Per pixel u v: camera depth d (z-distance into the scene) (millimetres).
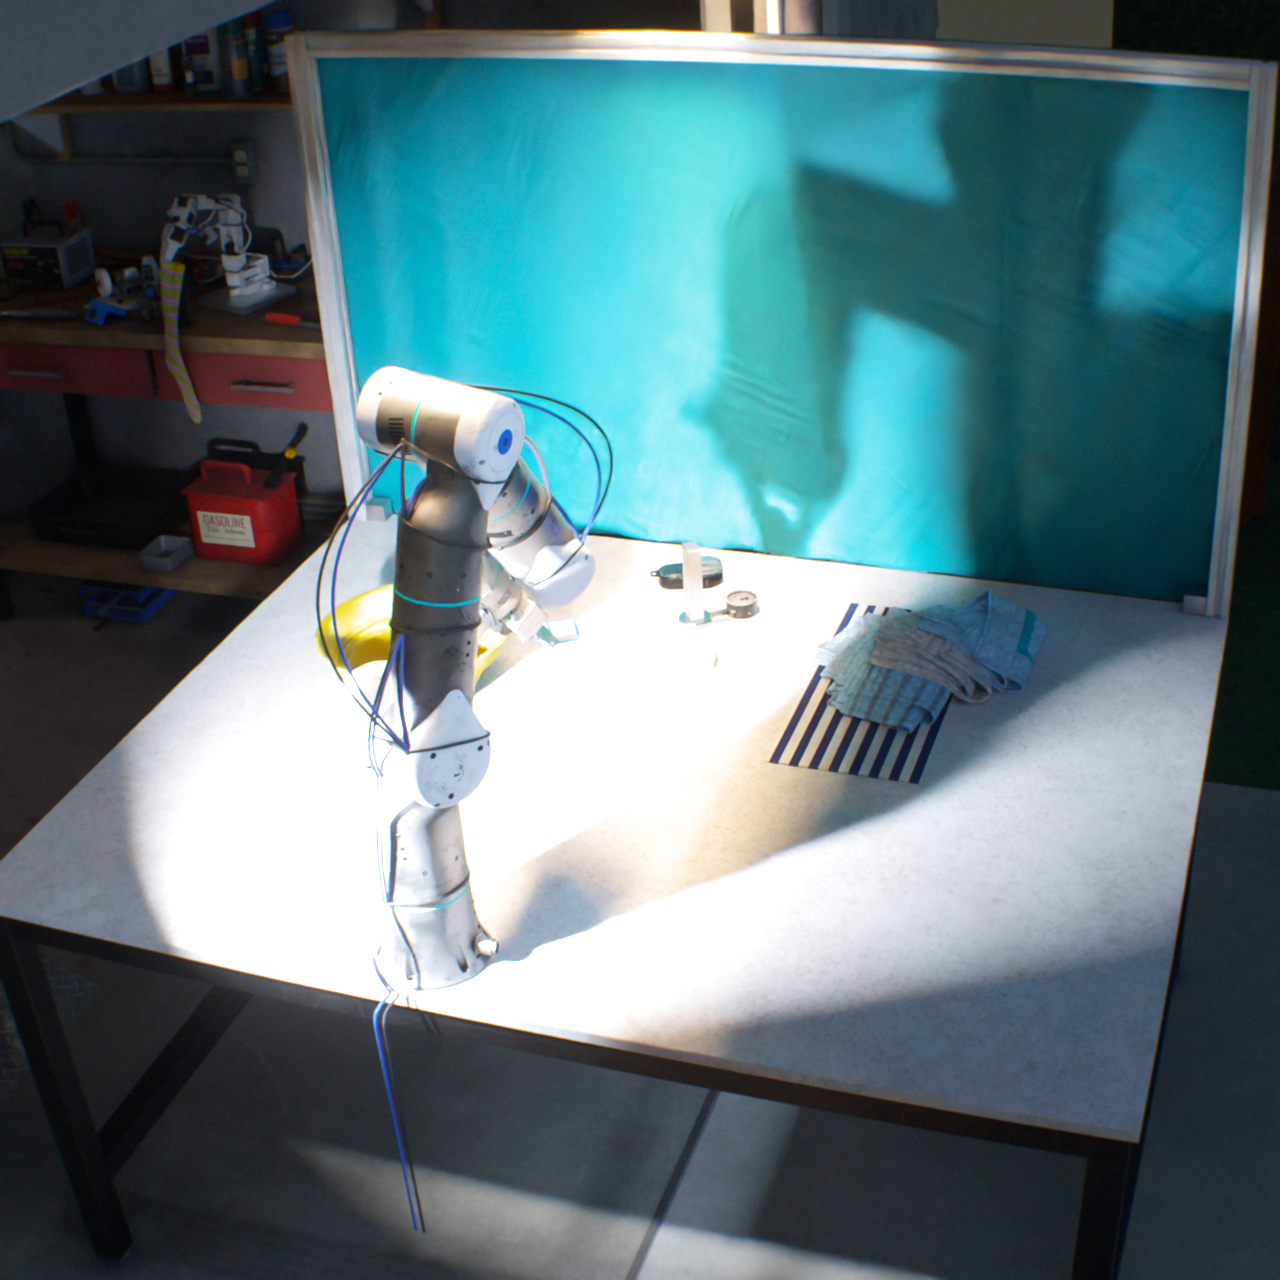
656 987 2411
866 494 3311
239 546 4814
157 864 2689
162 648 4884
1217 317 2941
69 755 4451
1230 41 5031
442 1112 3355
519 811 2767
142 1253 3071
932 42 2839
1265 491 5205
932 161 2962
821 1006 2363
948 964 2420
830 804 2744
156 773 2898
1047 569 3263
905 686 2933
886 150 2977
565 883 2611
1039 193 2934
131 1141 3034
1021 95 2860
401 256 3371
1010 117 2881
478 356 3423
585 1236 3082
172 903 2607
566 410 3417
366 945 2510
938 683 2947
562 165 3170
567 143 3148
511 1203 3154
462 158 3226
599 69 3061
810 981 2406
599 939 2501
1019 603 3232
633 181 3146
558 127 3136
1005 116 2881
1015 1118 2186
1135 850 2608
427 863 2342
